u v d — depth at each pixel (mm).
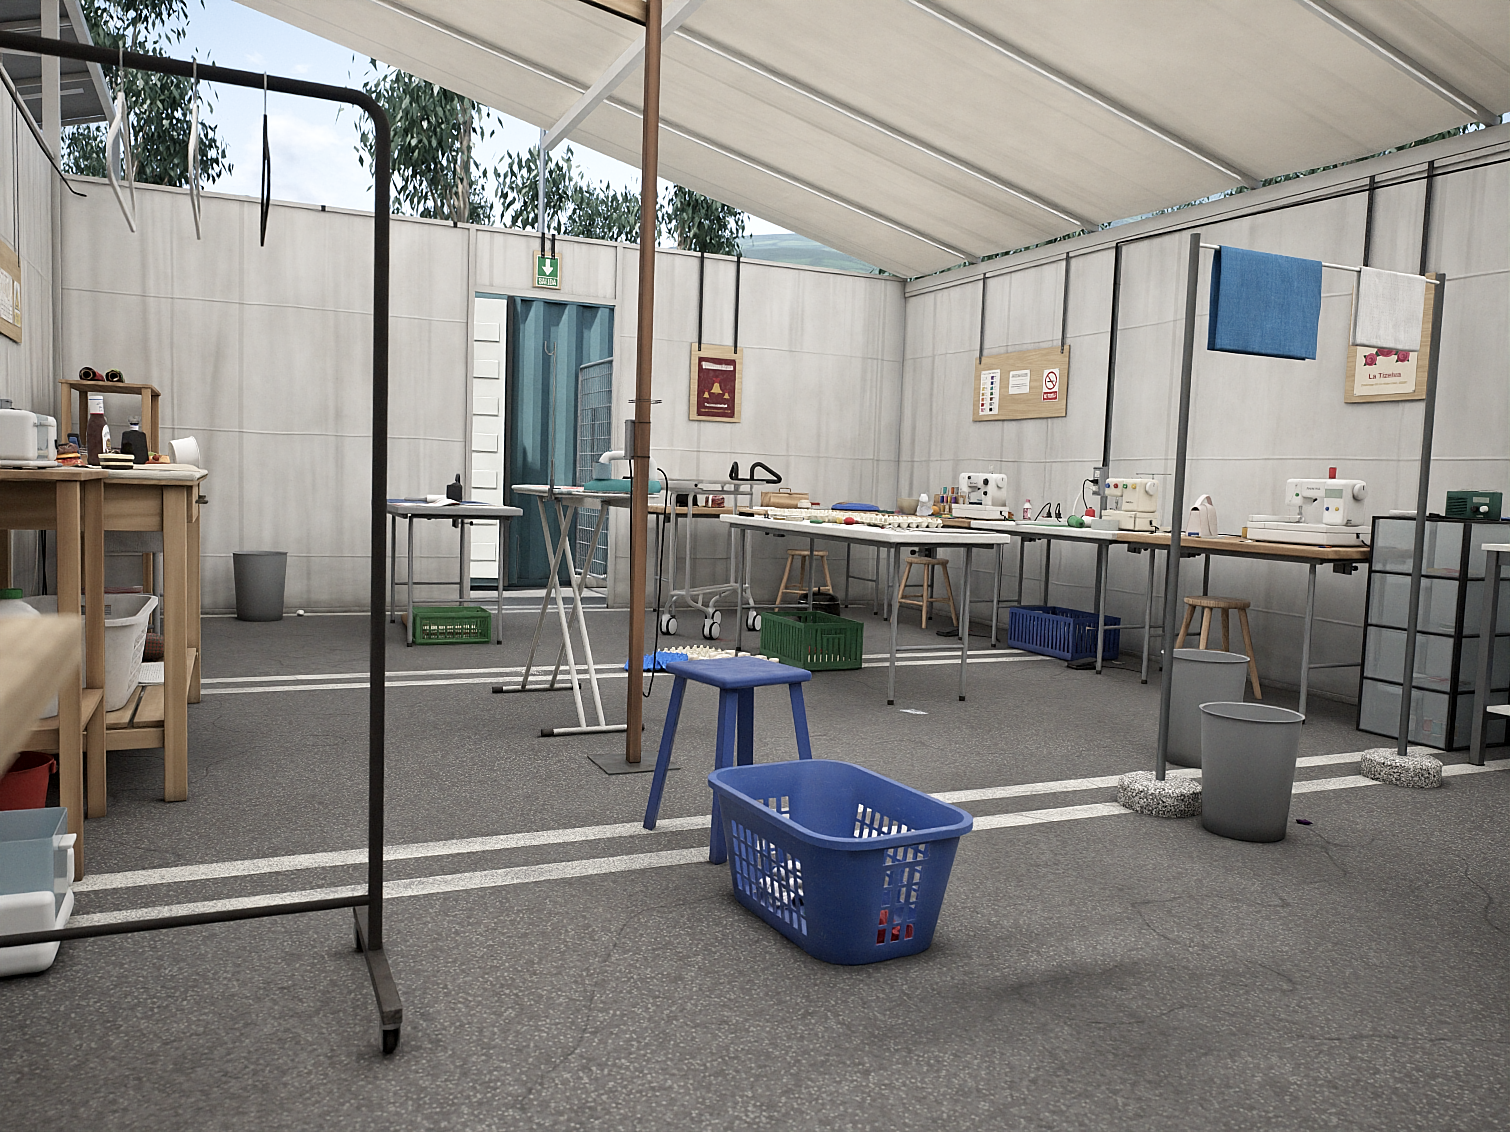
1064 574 7097
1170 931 2442
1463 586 4267
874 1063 1840
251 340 6922
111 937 2219
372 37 6795
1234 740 3086
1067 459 7070
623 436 7950
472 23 6282
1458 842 3160
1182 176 5959
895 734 4277
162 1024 1885
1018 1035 1952
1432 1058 1923
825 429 8601
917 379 8624
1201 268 6095
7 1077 1708
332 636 6226
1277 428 5648
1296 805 3483
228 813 3028
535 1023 1934
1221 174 5839
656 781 3006
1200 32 4634
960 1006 2053
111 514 3006
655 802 3002
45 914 2026
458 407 7468
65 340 6526
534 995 2037
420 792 3288
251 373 6937
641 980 2113
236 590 6715
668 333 8023
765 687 5154
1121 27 4739
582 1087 1737
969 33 5006
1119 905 2585
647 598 8127
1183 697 3907
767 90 6189
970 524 6790
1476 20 4129
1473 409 4754
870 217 7581
